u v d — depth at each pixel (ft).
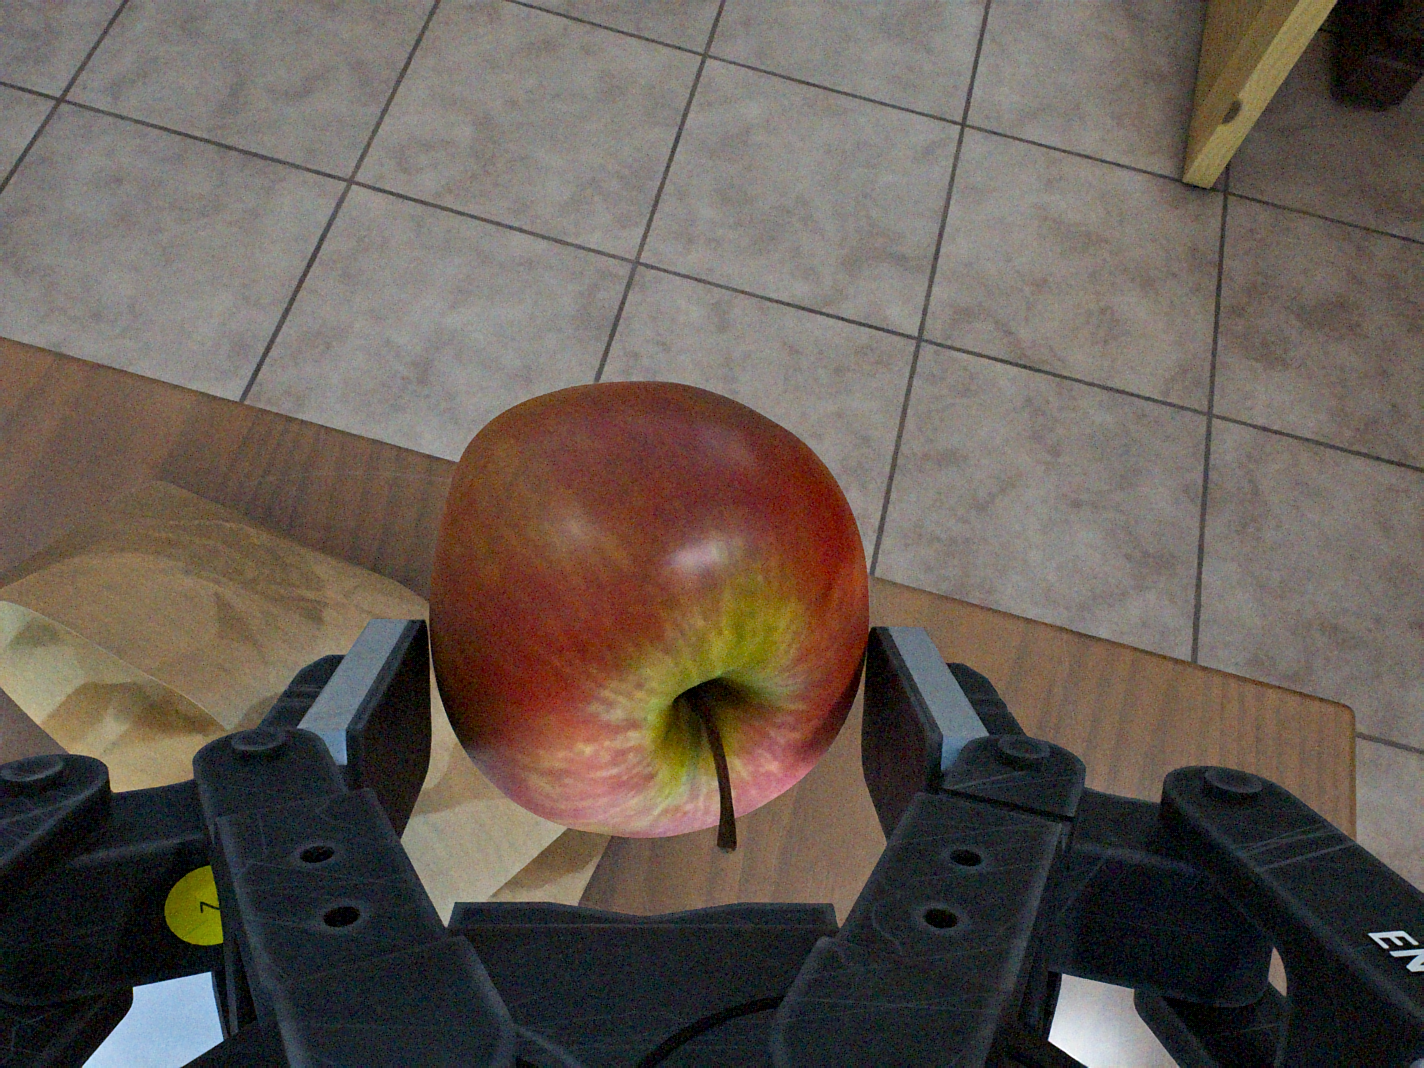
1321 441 4.618
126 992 0.392
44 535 1.118
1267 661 4.188
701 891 1.043
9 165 4.498
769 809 1.080
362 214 4.585
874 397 4.488
